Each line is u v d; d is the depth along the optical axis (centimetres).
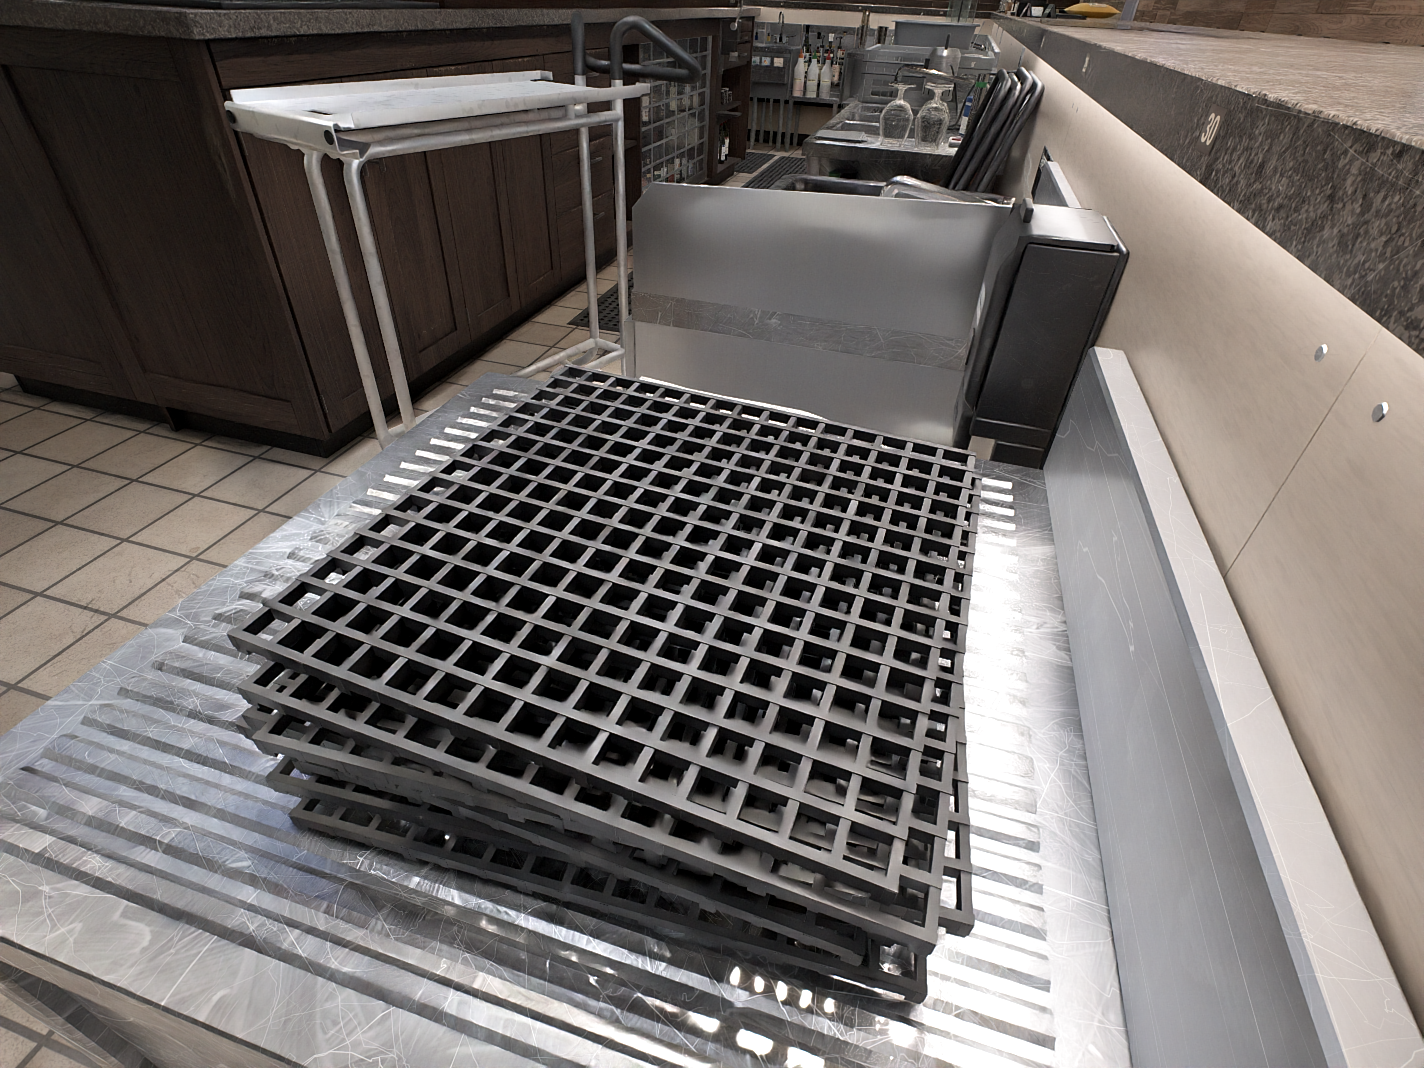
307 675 31.3
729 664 35.2
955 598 37.3
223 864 33.3
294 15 153.0
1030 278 66.9
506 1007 29.2
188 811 35.7
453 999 29.3
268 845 34.4
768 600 34.8
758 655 31.9
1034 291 67.5
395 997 29.4
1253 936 23.0
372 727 29.7
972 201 98.5
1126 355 58.9
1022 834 36.2
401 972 30.0
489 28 220.7
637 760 29.0
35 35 147.0
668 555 37.2
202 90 143.2
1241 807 25.0
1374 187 23.6
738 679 30.9
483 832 32.6
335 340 187.9
